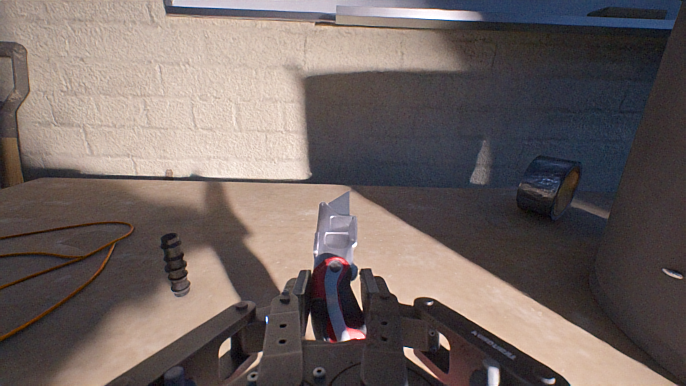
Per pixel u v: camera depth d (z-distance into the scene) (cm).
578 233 37.7
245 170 70.3
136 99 63.4
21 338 19.5
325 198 46.8
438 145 68.8
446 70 62.3
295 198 46.4
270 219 38.6
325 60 61.1
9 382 16.7
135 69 61.0
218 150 68.2
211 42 59.3
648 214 19.9
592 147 69.7
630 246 21.3
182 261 23.2
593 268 28.4
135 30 58.2
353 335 14.0
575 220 41.7
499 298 25.0
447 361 10.9
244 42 59.5
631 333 21.0
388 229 37.0
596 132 68.3
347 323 14.3
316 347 9.1
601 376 18.3
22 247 30.2
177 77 61.8
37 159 68.2
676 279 18.0
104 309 22.3
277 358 7.4
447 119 66.4
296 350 8.1
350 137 67.6
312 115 65.5
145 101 63.6
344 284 15.7
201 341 9.4
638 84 64.2
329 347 9.1
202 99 63.7
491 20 51.1
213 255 29.9
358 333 14.0
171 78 61.9
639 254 20.5
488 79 63.2
